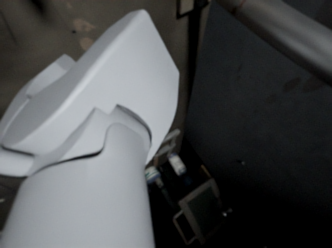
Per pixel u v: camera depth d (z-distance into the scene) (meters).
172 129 0.580
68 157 0.083
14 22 0.154
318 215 0.402
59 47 0.184
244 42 0.328
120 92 0.097
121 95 0.098
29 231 0.061
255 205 0.652
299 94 0.289
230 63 0.382
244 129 0.457
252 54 0.325
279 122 0.349
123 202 0.074
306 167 0.355
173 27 0.241
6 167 0.085
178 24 0.242
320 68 0.133
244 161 0.546
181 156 2.084
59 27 0.171
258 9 0.152
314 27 0.133
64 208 0.064
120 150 0.090
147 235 0.077
